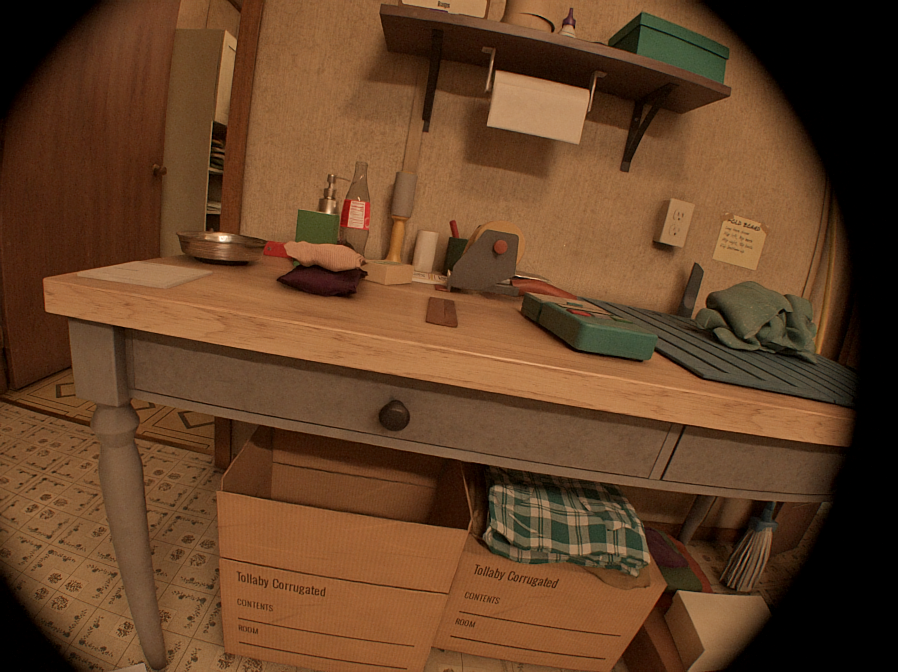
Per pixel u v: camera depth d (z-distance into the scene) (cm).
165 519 103.8
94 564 84.7
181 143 219.4
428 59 91.4
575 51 73.6
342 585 65.8
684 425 44.8
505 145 96.8
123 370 46.3
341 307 48.7
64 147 144.1
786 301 67.1
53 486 104.3
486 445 46.7
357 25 90.3
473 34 75.5
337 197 103.1
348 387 45.6
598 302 93.3
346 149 99.4
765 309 65.3
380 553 62.9
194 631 76.1
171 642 72.4
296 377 45.6
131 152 183.6
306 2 89.0
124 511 52.3
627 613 73.6
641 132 89.4
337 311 46.4
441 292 73.0
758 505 123.7
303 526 61.5
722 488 47.0
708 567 115.2
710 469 46.1
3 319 135.3
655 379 40.9
